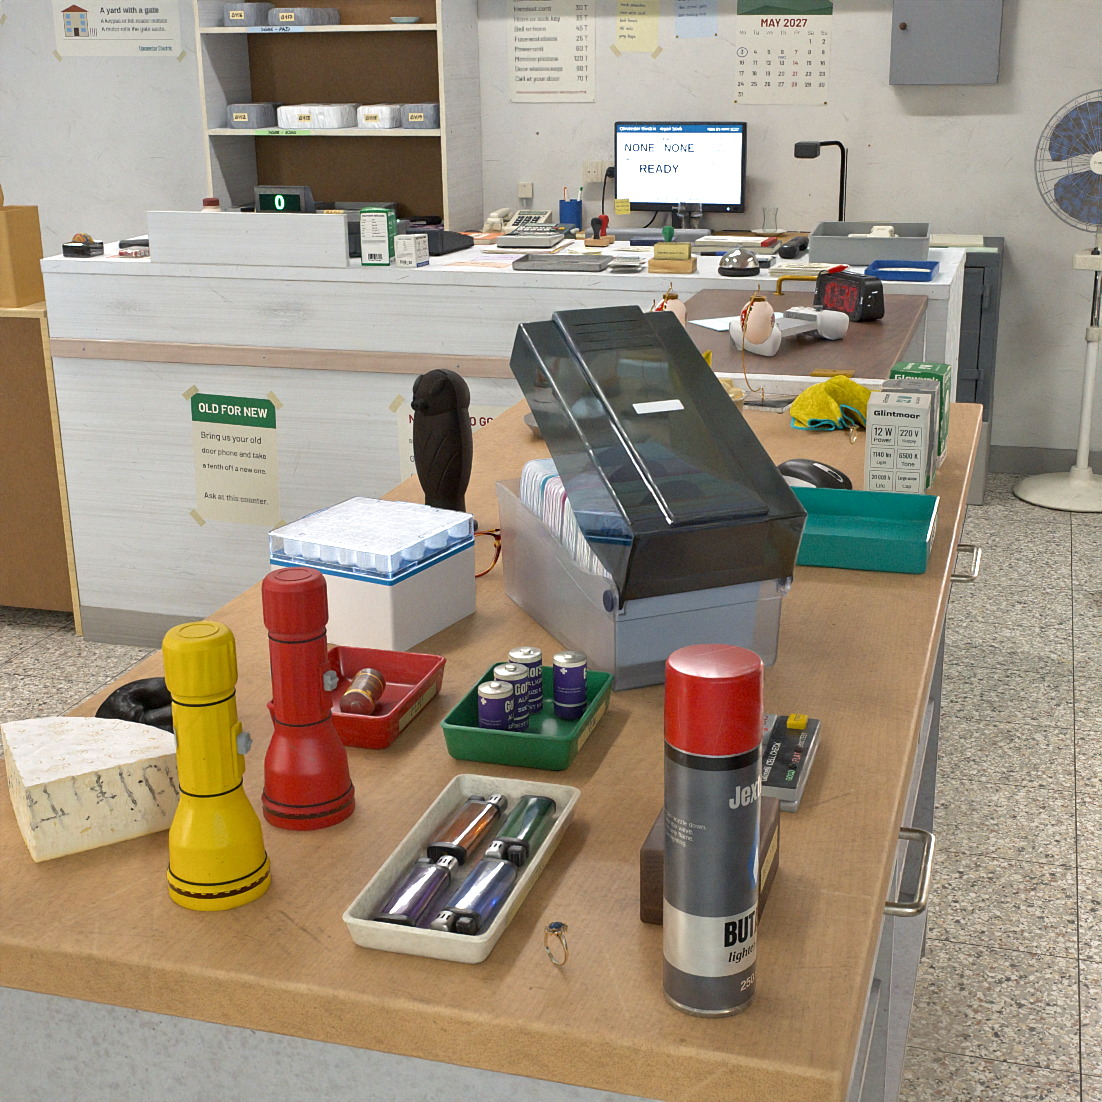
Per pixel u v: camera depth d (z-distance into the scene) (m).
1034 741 3.273
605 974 0.910
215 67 5.344
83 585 3.856
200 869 0.976
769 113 5.121
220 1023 0.929
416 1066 0.921
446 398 1.659
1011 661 3.686
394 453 3.511
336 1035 0.906
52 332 3.668
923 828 2.455
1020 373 5.139
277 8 5.159
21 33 5.789
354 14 5.404
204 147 5.717
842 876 1.011
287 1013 0.911
